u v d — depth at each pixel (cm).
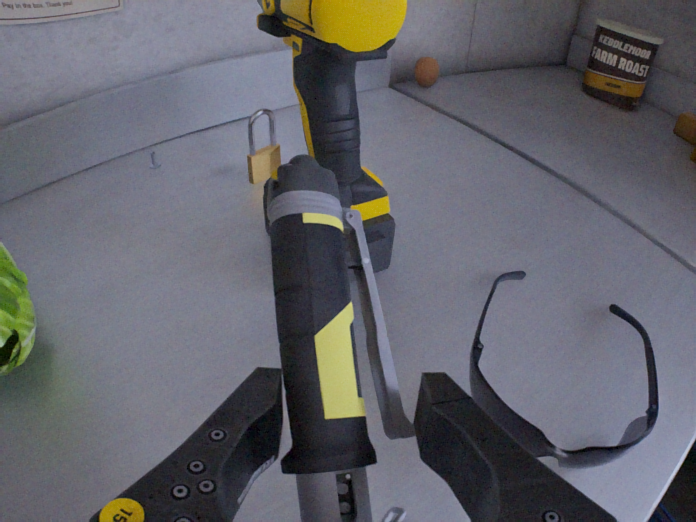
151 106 48.4
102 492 20.8
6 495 19.6
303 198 16.9
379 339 16.8
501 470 10.9
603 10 85.2
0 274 22.8
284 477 23.1
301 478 13.6
